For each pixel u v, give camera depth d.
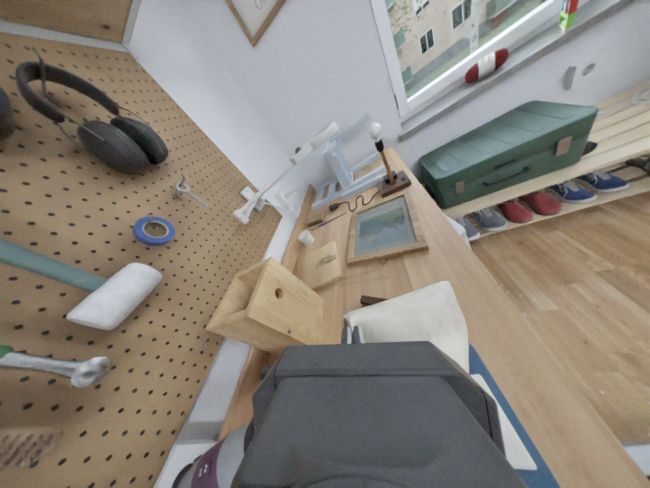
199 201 0.443
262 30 0.766
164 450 0.288
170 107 0.512
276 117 1.014
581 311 0.740
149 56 0.537
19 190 0.255
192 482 0.200
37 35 0.343
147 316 0.324
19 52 0.300
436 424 0.053
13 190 0.251
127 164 0.334
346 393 0.069
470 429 0.051
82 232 0.292
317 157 1.153
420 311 0.217
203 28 0.792
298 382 0.079
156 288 0.348
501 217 0.993
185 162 0.493
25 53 0.305
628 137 0.647
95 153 0.316
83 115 0.343
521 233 1.060
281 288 0.382
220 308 0.374
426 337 0.193
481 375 0.226
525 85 0.807
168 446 0.293
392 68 0.917
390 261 0.470
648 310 0.652
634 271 0.728
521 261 0.971
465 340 0.227
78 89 0.326
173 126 0.499
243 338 0.377
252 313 0.295
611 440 0.171
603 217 0.892
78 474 0.222
